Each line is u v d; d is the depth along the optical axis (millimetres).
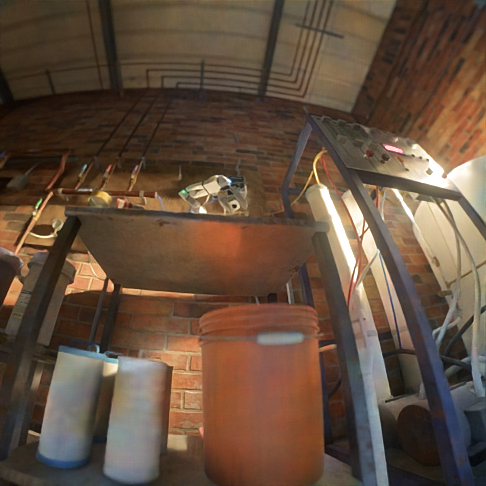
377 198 742
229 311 449
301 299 996
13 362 300
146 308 918
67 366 366
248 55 2280
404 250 1231
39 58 2107
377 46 1969
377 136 887
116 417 325
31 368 427
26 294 582
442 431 222
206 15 1915
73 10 1729
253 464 265
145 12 1858
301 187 1520
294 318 427
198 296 976
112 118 2028
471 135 1093
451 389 345
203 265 730
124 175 1428
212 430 339
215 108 2289
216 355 421
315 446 289
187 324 892
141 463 277
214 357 423
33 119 2059
